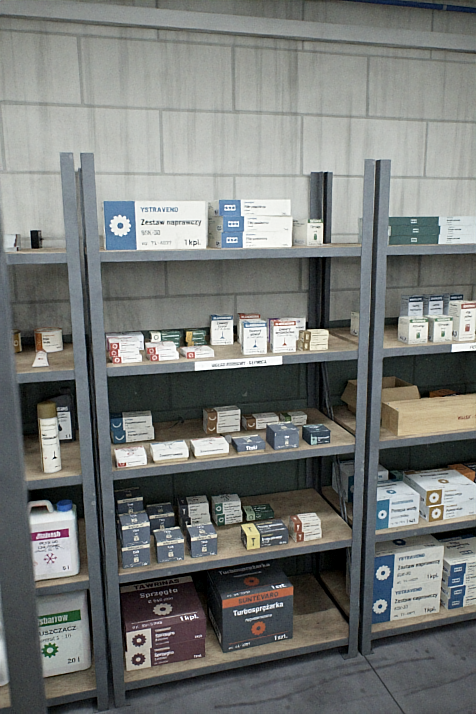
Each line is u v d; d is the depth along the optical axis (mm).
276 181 2547
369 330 2265
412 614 2611
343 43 2504
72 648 2277
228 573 2532
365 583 2449
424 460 3035
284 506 2674
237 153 2479
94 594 2141
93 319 1948
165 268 2497
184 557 2267
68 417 2329
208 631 2533
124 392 2554
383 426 2498
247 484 2797
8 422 881
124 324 2497
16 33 2181
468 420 2466
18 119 2239
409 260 2789
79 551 2317
